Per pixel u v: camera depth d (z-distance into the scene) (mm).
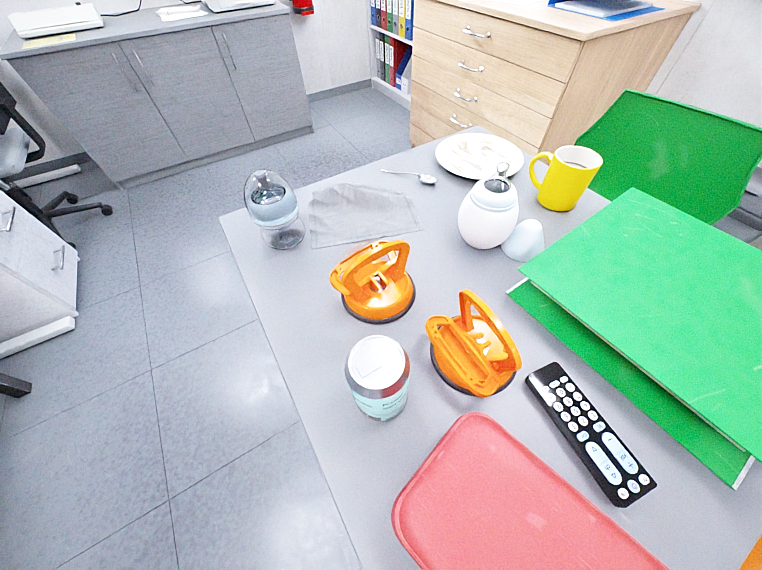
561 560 224
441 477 258
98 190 1915
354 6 2348
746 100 1160
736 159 686
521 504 246
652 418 349
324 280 488
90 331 1283
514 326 430
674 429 342
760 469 318
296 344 419
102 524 882
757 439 282
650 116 777
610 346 405
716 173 722
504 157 687
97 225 1706
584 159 551
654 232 435
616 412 356
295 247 535
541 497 248
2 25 1568
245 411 1071
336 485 318
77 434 1034
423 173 668
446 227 559
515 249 497
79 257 1554
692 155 748
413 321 438
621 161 865
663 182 814
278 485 934
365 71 2732
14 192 1475
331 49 2467
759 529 288
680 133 751
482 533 235
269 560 827
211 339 1249
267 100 1981
